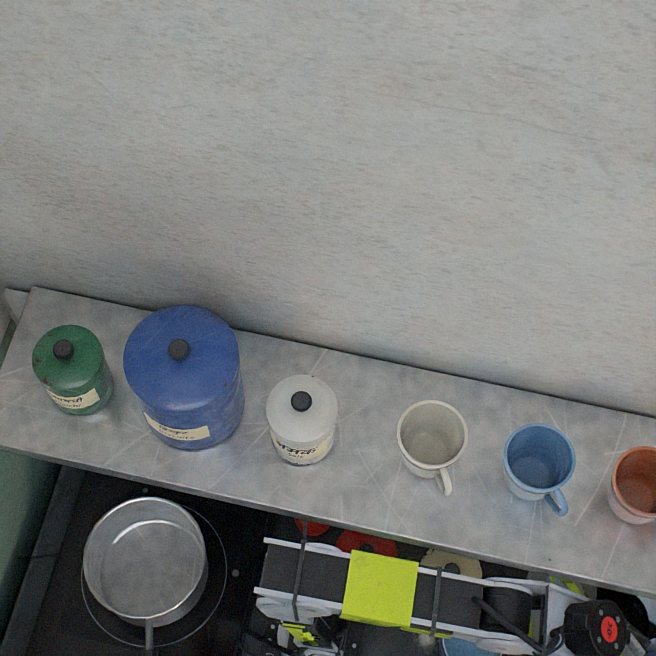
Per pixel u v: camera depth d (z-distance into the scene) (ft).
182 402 3.740
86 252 4.064
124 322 4.349
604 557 3.973
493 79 2.683
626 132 2.747
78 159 3.476
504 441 4.151
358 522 4.023
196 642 5.145
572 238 3.234
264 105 2.993
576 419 4.188
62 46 2.963
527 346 3.929
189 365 3.791
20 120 3.347
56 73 3.082
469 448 4.140
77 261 4.151
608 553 3.979
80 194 3.678
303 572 3.977
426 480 4.089
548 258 3.364
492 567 5.505
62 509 5.621
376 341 4.180
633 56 2.502
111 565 5.285
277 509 4.028
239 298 4.117
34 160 3.545
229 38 2.772
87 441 4.147
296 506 4.047
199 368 3.787
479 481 4.087
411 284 3.712
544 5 2.424
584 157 2.876
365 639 5.361
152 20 2.778
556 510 3.948
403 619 3.932
